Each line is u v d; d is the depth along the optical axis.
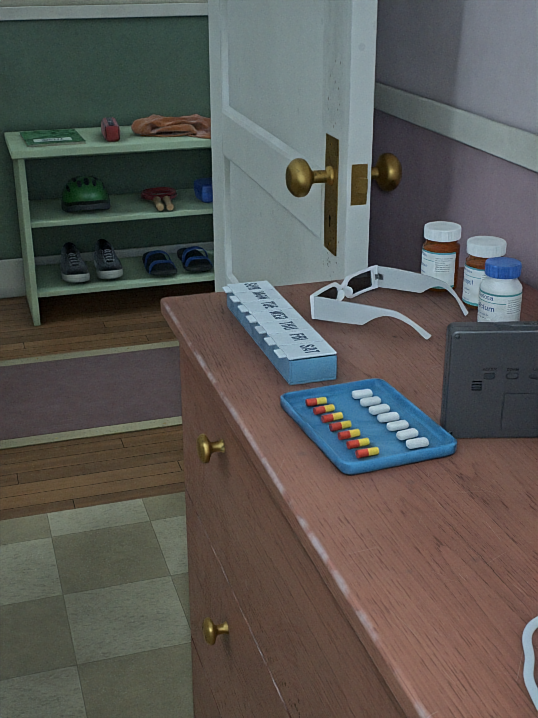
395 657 0.623
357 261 1.402
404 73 1.598
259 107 1.804
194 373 1.182
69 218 3.468
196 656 1.399
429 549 0.732
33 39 3.520
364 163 1.350
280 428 0.911
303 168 1.374
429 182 1.558
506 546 0.735
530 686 0.591
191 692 1.833
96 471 2.587
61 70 3.585
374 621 0.656
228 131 2.008
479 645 0.633
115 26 3.584
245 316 1.130
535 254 1.290
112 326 3.542
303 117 1.555
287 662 0.926
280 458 0.859
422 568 0.710
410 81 1.581
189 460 1.277
